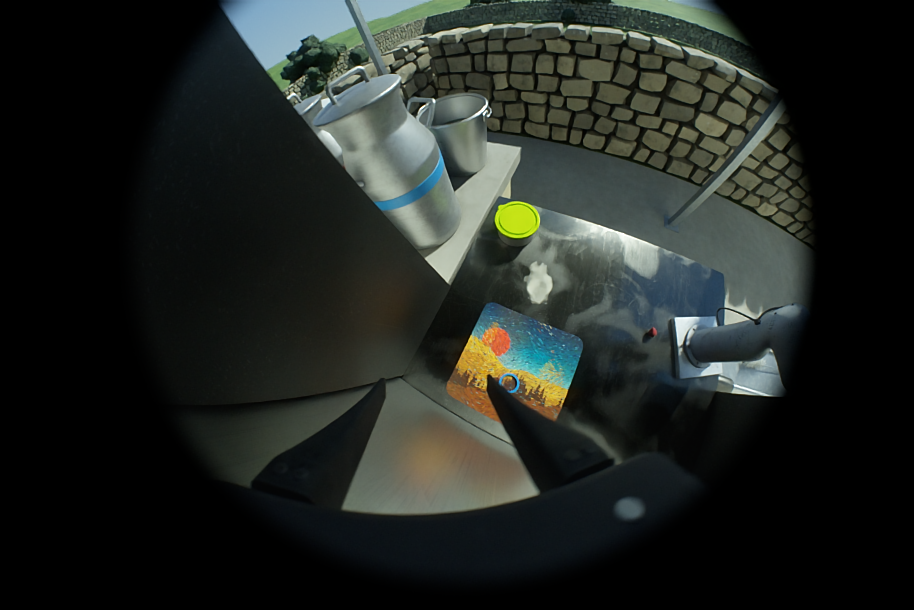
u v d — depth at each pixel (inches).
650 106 45.68
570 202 61.22
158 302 2.52
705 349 12.06
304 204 6.50
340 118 11.10
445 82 74.71
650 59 34.97
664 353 15.37
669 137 49.74
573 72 52.74
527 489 8.92
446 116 30.44
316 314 8.39
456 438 12.95
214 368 4.18
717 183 31.03
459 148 26.64
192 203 3.14
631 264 20.52
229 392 4.67
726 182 45.15
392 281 13.27
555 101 62.32
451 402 17.90
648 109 46.78
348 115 11.11
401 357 18.18
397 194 17.34
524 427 2.50
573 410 15.36
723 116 32.34
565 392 16.29
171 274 2.87
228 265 4.50
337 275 9.00
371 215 9.79
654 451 11.16
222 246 4.22
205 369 3.86
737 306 33.67
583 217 57.82
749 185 38.80
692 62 28.14
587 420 14.58
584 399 15.60
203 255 3.72
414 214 20.33
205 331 3.93
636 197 57.15
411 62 65.15
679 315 16.52
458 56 62.78
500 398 3.60
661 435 11.71
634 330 17.33
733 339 9.26
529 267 23.09
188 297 3.39
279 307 6.57
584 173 65.77
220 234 4.09
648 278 19.30
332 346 9.82
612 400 14.86
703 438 9.79
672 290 17.92
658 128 51.67
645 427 12.65
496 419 16.36
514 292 22.09
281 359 6.97
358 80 51.99
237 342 5.05
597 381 16.08
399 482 6.61
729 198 49.42
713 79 27.42
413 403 15.65
